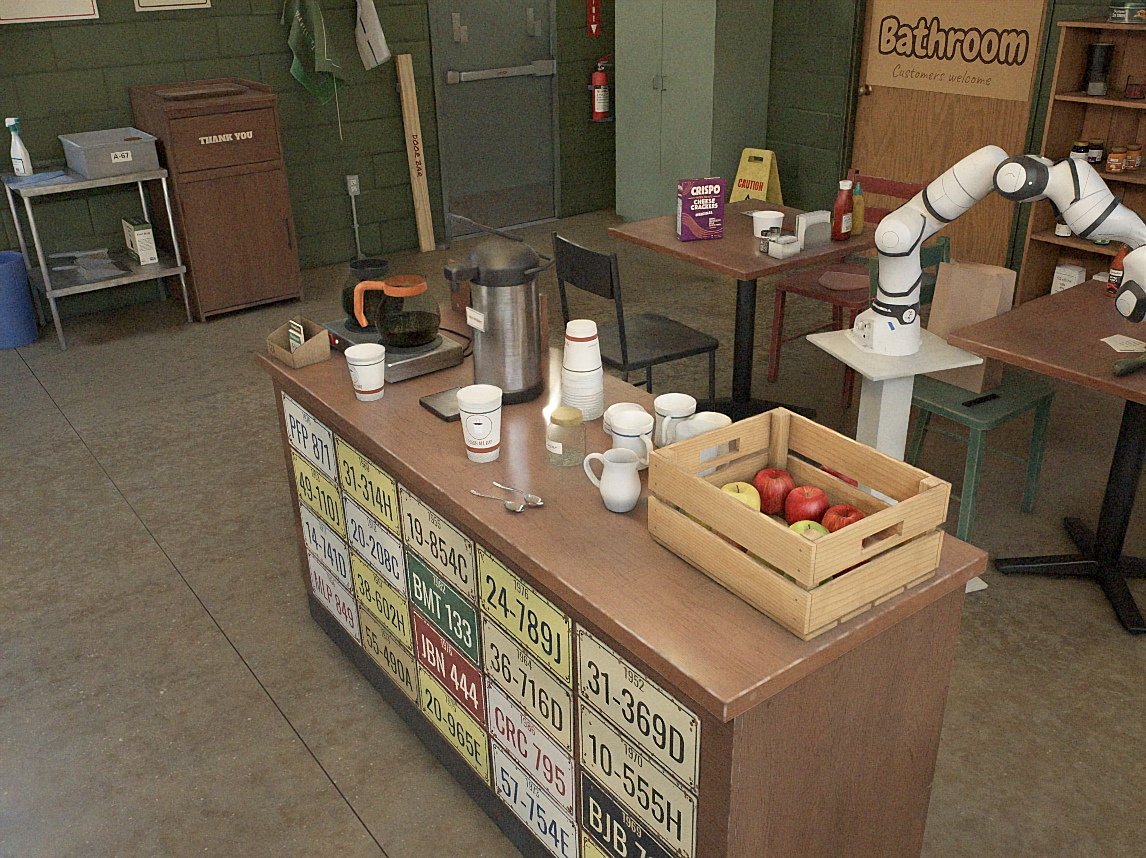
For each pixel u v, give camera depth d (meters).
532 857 2.145
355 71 5.936
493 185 6.756
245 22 5.488
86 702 2.664
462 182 6.610
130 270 5.168
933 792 2.316
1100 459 3.738
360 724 2.564
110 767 2.450
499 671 2.015
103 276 5.076
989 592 3.007
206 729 2.561
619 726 1.690
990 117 5.187
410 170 6.276
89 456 3.960
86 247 5.393
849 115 5.801
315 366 2.521
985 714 2.542
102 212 5.383
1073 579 3.057
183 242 5.214
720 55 5.877
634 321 3.858
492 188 6.759
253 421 4.215
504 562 1.871
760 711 1.460
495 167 6.719
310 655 2.817
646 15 6.204
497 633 1.974
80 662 2.814
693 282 5.759
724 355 4.750
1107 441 3.866
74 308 5.459
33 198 5.169
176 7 5.259
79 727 2.578
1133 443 2.846
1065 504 3.453
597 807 1.835
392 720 2.574
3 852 2.226
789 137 6.167
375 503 2.307
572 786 1.893
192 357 4.892
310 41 5.629
